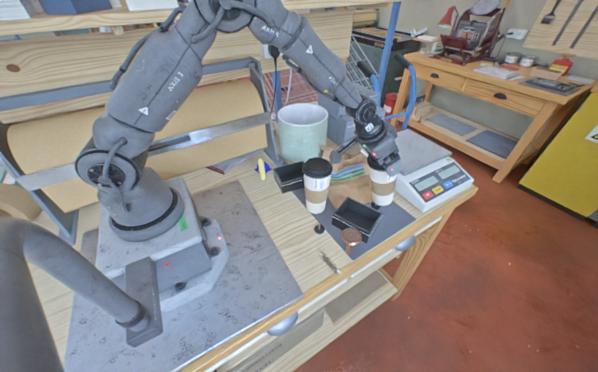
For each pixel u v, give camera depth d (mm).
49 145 552
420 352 1212
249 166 913
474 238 1722
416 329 1289
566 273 1518
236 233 661
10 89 611
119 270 397
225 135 733
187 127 675
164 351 456
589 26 1799
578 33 1855
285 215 728
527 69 2077
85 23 455
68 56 631
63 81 653
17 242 133
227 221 693
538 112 1771
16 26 415
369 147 525
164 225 441
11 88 611
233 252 616
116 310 282
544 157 1846
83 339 473
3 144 553
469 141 2347
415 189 725
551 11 1921
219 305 518
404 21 2993
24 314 98
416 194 716
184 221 470
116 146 336
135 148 354
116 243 433
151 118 336
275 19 308
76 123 580
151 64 295
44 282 576
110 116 331
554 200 1887
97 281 251
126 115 323
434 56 2342
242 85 752
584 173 1690
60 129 566
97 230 674
